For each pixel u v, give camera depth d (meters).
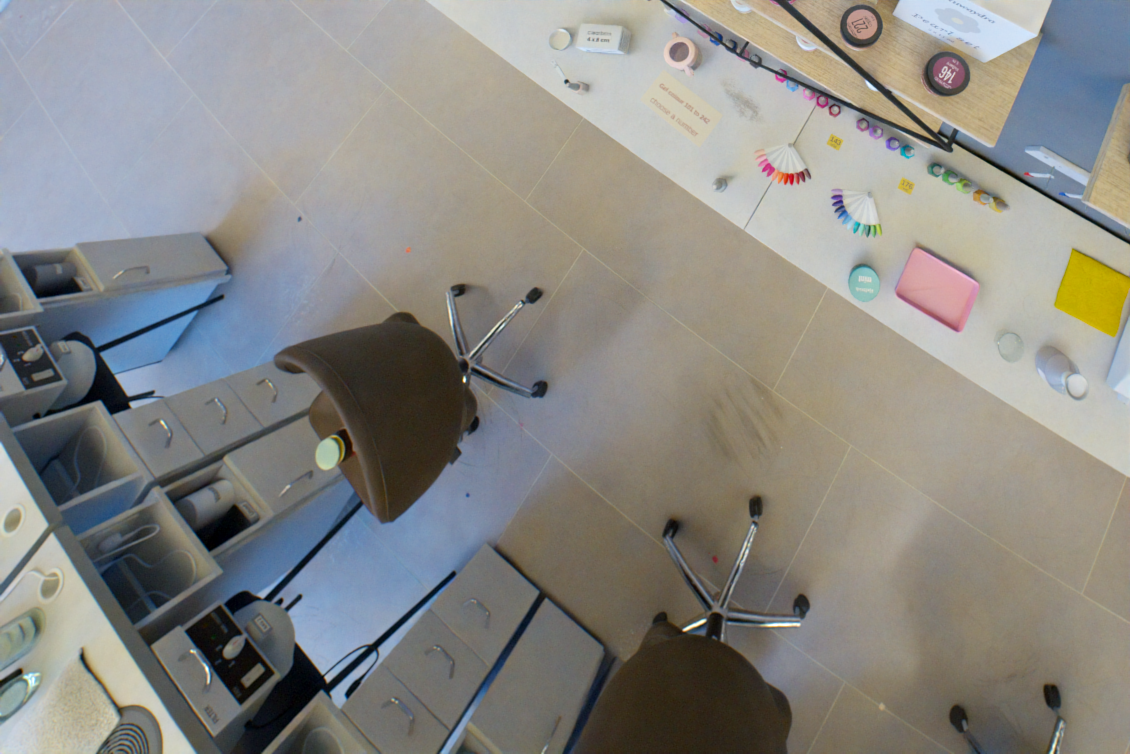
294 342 1.585
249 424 1.239
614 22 1.222
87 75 1.966
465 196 1.769
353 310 1.626
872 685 1.236
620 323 1.610
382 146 1.840
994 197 1.042
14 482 0.814
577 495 1.427
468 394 1.198
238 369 1.549
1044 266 1.000
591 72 1.176
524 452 1.471
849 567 1.350
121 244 1.436
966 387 1.520
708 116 1.131
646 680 0.859
